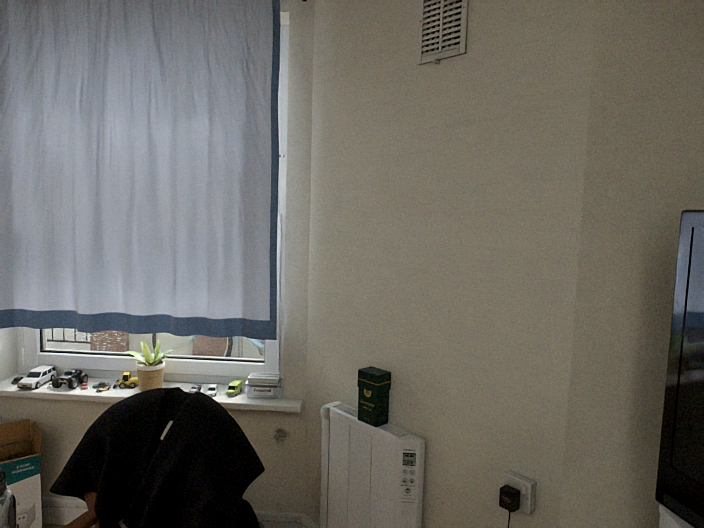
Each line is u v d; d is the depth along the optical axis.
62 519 2.410
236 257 2.176
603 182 1.354
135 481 1.351
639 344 1.389
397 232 1.848
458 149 1.641
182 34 2.043
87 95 2.094
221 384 2.532
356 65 1.963
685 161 1.336
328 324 2.155
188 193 2.121
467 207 1.626
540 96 1.434
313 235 2.202
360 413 1.889
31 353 2.481
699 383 1.095
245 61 2.064
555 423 1.445
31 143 2.144
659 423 1.406
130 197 2.165
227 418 1.376
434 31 1.687
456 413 1.693
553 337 1.438
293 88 2.166
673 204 1.348
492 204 1.560
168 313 2.218
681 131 1.330
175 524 1.331
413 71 1.761
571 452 1.429
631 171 1.347
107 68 2.125
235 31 2.051
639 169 1.345
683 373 1.135
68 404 2.368
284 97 2.310
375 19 1.880
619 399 1.406
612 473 1.427
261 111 2.065
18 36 2.092
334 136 2.074
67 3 2.086
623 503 1.433
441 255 1.709
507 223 1.526
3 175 2.177
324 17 2.086
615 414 1.411
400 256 1.843
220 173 2.101
